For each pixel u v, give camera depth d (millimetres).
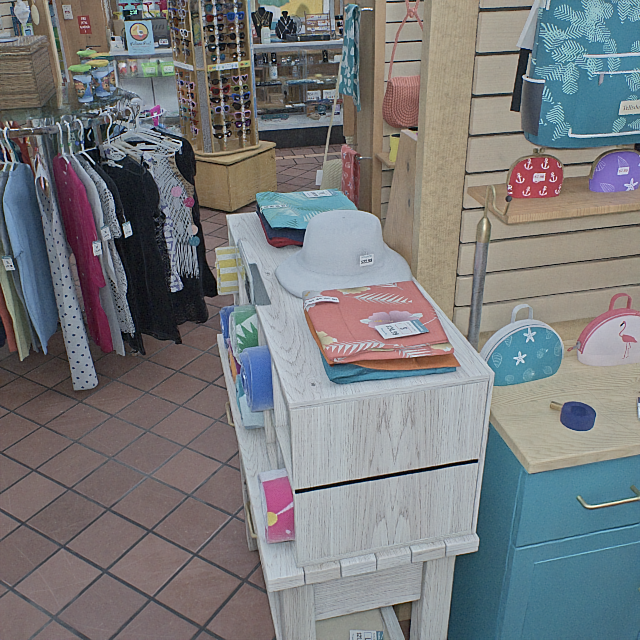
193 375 3237
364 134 3142
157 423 2920
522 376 1513
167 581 2193
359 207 3378
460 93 1342
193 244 3368
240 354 1336
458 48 1301
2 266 2734
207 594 2143
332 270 1386
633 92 1163
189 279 3519
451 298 1558
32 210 2941
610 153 1341
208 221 5040
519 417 1416
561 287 1587
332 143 6867
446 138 1379
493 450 1450
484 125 1363
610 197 1337
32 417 2973
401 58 2880
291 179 5895
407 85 2836
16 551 2312
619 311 1553
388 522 1235
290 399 1076
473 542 1290
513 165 1325
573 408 1409
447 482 1221
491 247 1496
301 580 1235
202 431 2865
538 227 1499
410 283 1343
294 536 1237
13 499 2532
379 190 3128
